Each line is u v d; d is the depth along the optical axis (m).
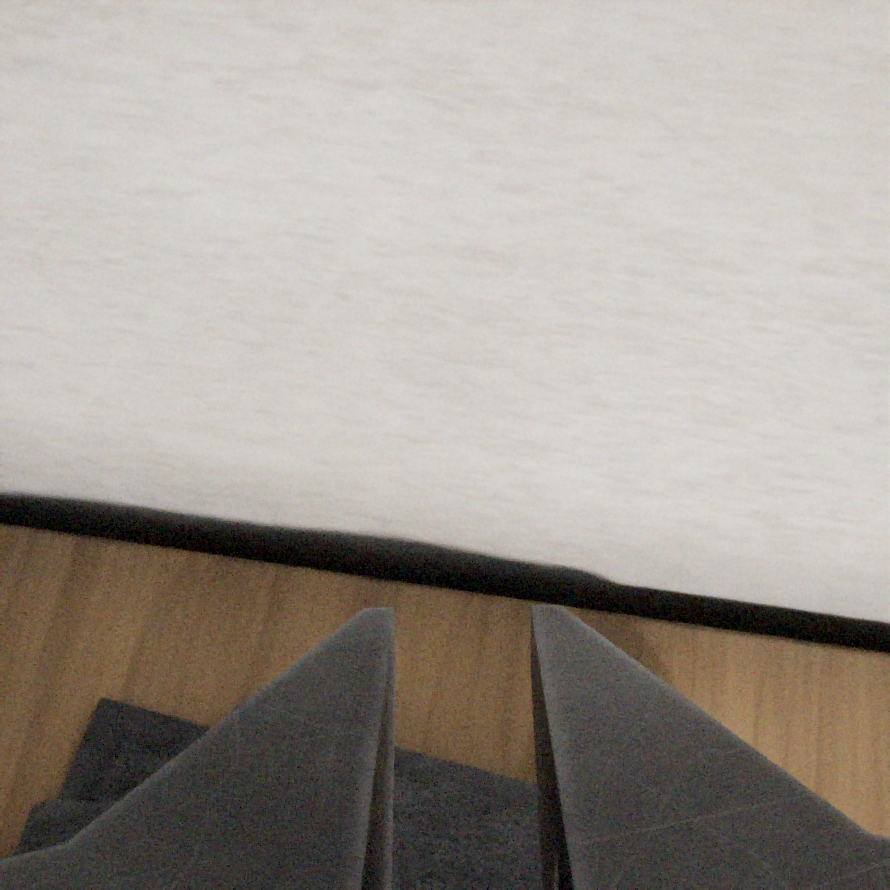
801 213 0.362
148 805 0.092
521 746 0.473
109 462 0.493
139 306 0.425
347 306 0.413
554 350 0.416
